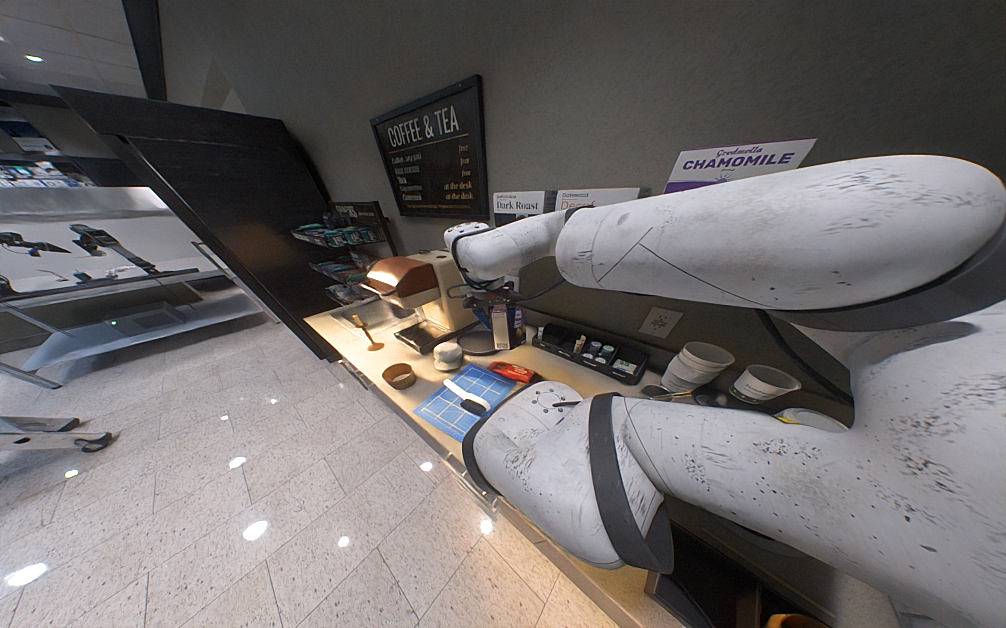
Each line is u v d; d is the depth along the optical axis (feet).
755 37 1.029
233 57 3.838
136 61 6.622
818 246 0.269
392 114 2.449
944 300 0.277
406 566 2.832
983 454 0.202
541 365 2.386
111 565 2.899
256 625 2.463
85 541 3.112
